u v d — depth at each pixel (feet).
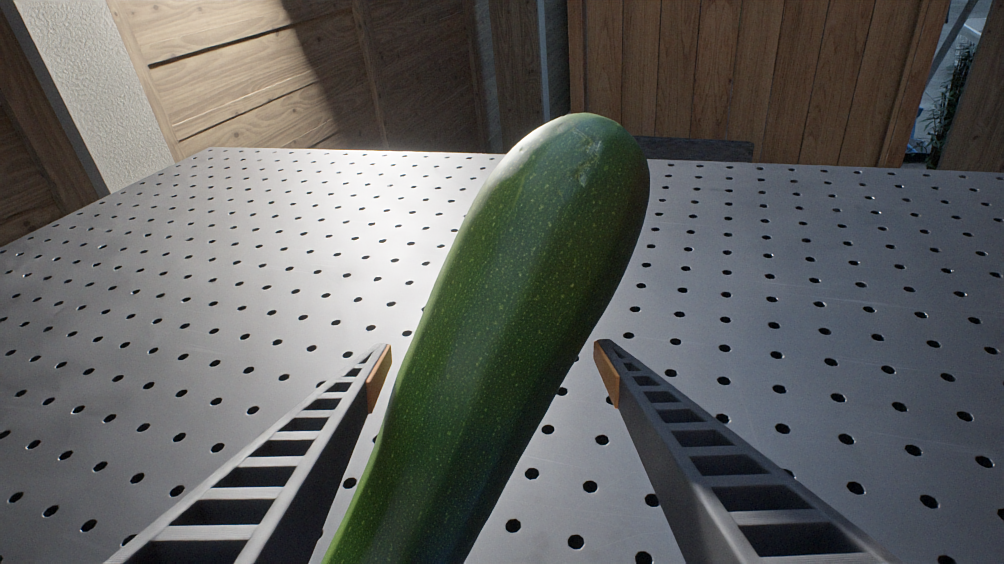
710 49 5.070
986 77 4.469
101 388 1.005
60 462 0.859
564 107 9.214
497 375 0.475
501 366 0.474
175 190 1.860
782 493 0.297
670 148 5.159
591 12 5.230
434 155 1.901
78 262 1.463
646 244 1.258
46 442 0.899
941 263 1.088
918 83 4.591
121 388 1.000
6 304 1.307
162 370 1.034
